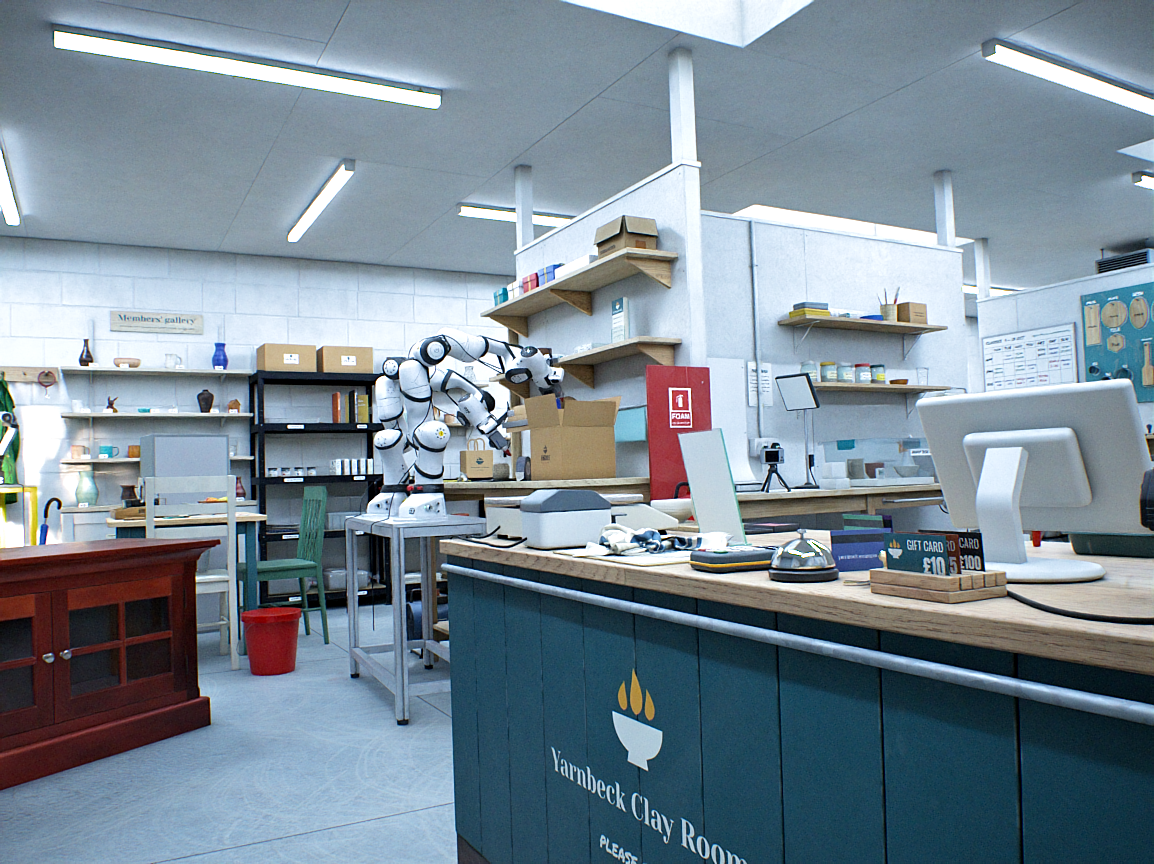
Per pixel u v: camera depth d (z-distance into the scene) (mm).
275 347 6177
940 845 844
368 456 6802
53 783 2658
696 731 1191
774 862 1054
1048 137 4580
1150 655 660
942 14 3287
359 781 2638
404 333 7010
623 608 1320
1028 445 1040
